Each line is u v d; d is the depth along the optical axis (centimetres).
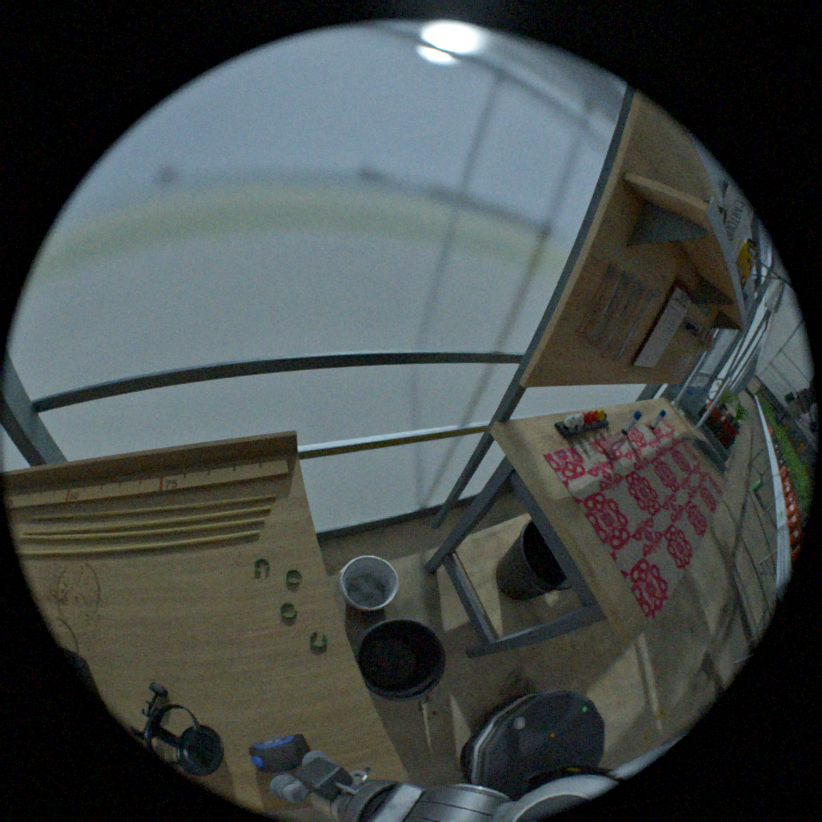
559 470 63.5
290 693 26.7
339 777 11.4
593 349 61.4
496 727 66.0
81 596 22.2
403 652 99.0
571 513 55.3
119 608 24.9
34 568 18.8
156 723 14.2
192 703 20.6
